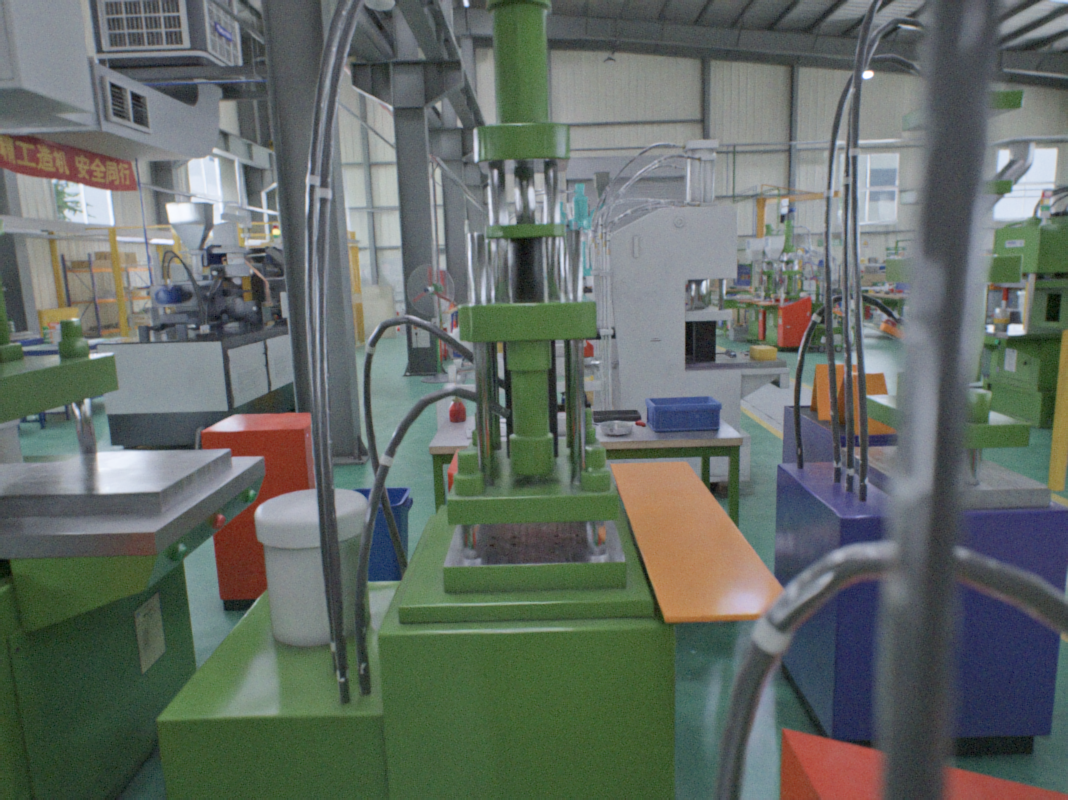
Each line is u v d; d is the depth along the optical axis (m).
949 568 0.257
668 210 4.693
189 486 2.068
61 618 1.824
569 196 21.902
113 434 6.645
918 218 0.254
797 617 0.594
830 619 2.257
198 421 6.622
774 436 6.597
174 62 7.211
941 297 0.251
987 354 8.968
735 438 3.072
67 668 1.992
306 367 6.106
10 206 10.744
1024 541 2.160
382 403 8.857
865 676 2.237
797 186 21.885
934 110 0.250
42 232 12.158
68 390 2.181
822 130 21.607
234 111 20.068
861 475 2.264
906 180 21.844
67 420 8.365
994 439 2.148
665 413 3.184
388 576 3.440
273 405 7.723
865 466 2.256
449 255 15.958
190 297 6.756
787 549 2.643
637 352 4.852
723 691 2.704
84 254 13.264
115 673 2.211
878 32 2.200
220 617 3.414
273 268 8.887
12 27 1.782
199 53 7.197
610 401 4.821
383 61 10.363
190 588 3.743
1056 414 2.108
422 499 5.086
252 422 3.488
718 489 4.968
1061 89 21.265
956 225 0.248
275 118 5.709
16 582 1.808
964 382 0.252
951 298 0.250
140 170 15.191
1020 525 2.152
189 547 2.011
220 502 2.148
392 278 22.352
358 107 21.529
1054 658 2.225
